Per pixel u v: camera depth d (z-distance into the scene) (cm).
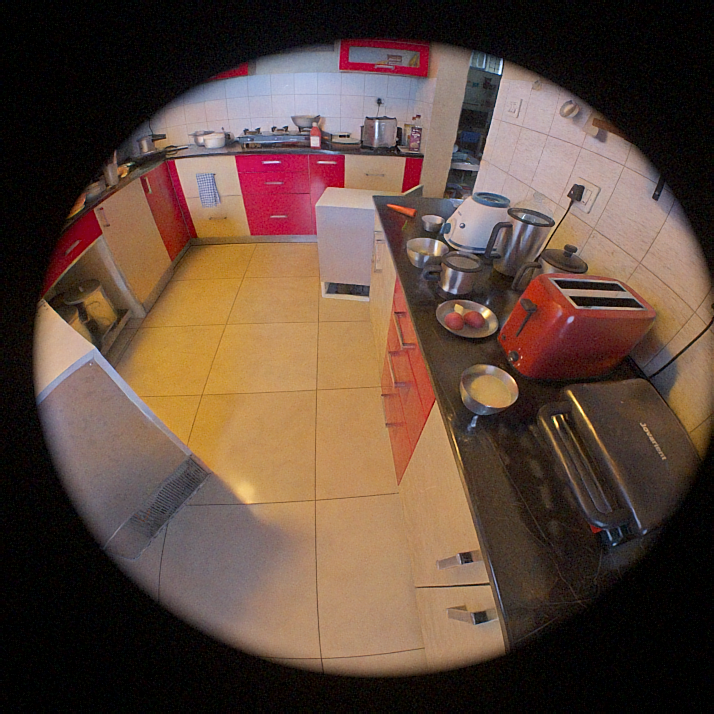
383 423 147.7
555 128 85.7
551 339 52.4
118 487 78.2
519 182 110.8
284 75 207.4
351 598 95.6
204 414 143.4
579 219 83.4
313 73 209.7
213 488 118.9
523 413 55.6
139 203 174.5
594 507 34.8
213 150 210.4
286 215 249.7
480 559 44.0
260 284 225.3
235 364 167.7
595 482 41.6
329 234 179.7
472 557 44.2
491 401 53.0
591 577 35.5
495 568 37.0
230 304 205.8
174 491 104.2
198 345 176.0
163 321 189.0
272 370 166.6
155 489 93.1
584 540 39.5
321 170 226.8
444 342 68.1
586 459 44.0
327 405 152.8
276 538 107.9
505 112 110.4
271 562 101.7
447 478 60.2
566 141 82.4
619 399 45.6
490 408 50.1
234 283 224.3
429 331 70.5
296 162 219.5
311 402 153.4
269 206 243.9
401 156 223.3
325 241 183.4
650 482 35.3
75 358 57.1
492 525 41.1
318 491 122.3
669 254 56.7
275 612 90.0
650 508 32.6
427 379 71.5
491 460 48.5
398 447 111.8
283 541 107.4
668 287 58.3
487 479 46.1
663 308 60.2
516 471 47.3
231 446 133.0
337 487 124.2
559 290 52.9
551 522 41.5
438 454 65.6
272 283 227.2
